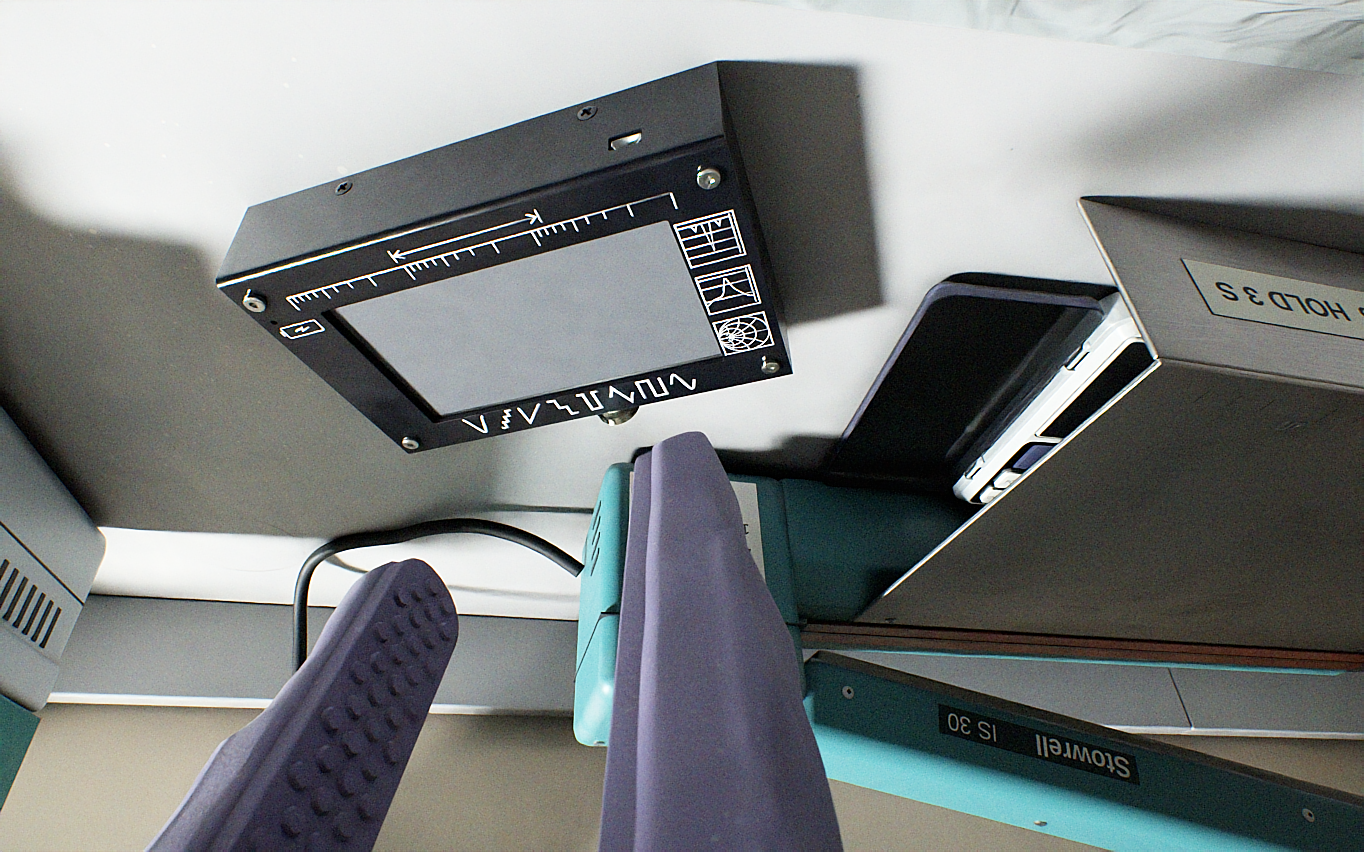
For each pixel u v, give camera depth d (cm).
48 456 30.1
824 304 24.1
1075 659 37.1
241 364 25.8
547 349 21.5
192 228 20.9
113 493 32.7
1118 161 19.9
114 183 19.6
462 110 18.2
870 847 45.5
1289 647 36.5
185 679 40.2
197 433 29.1
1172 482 22.1
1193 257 20.3
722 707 5.7
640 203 17.0
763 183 20.2
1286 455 21.0
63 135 18.4
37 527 28.5
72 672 39.2
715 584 7.3
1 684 27.7
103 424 28.4
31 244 21.2
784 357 21.7
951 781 28.0
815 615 31.0
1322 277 21.4
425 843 40.4
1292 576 28.4
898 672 30.8
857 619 31.0
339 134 18.6
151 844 7.7
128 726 40.2
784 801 5.0
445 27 16.5
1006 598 29.5
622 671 6.8
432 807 41.4
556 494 33.8
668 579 7.7
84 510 33.8
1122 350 23.8
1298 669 39.7
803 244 22.0
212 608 42.5
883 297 23.9
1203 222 21.7
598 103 17.8
